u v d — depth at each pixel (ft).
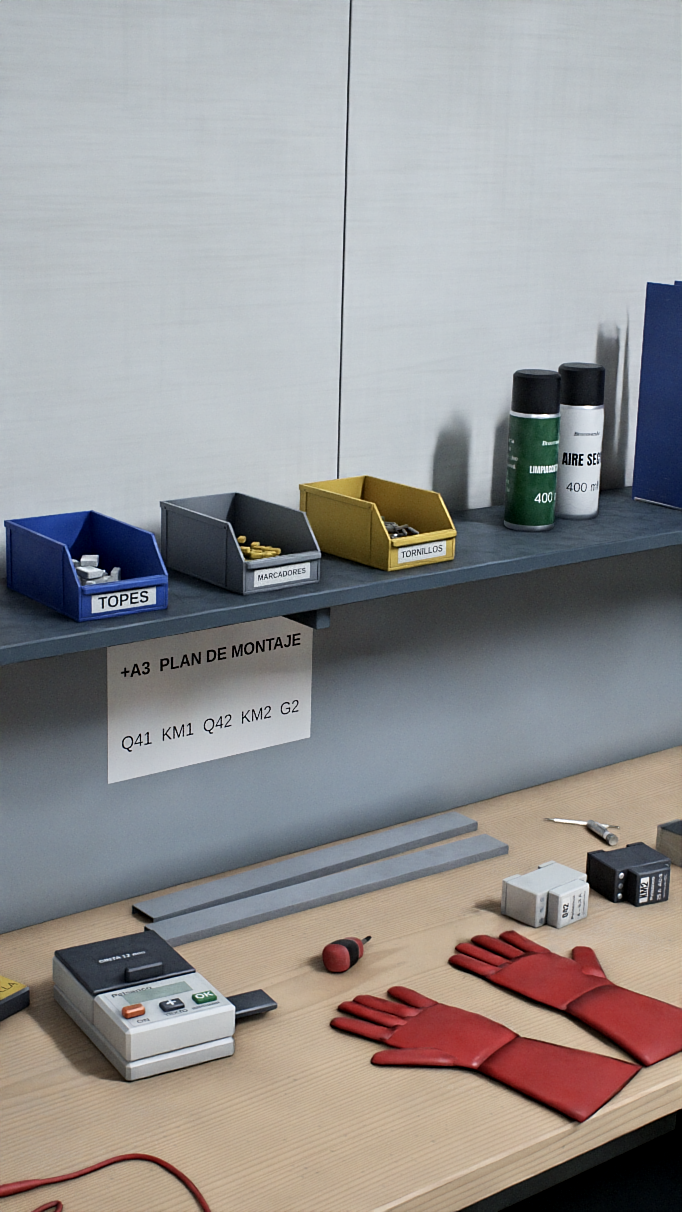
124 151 6.634
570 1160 9.618
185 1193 5.318
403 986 6.616
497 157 7.752
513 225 7.895
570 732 8.703
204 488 7.189
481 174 7.717
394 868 7.547
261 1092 5.876
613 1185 9.346
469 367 7.919
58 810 6.971
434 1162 5.513
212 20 6.741
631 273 8.415
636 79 8.158
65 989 6.310
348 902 7.304
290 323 7.270
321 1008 6.437
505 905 7.220
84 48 6.444
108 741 7.043
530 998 6.554
